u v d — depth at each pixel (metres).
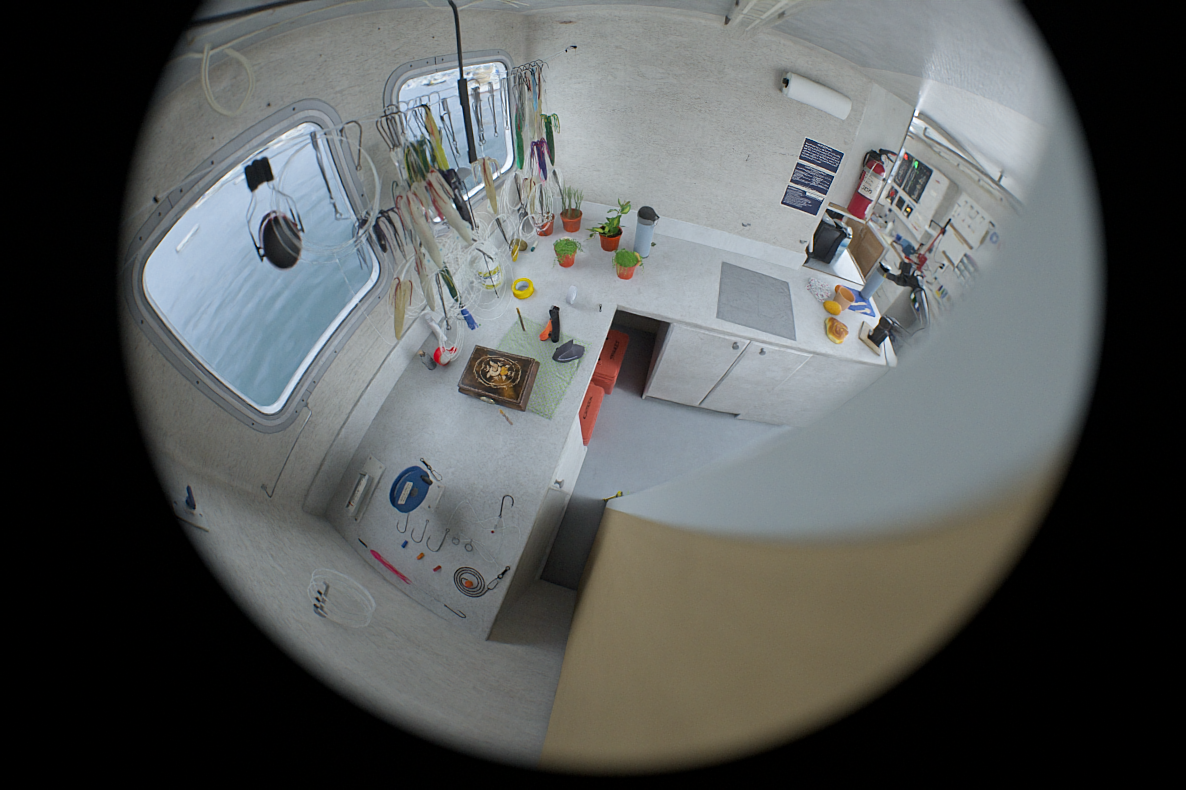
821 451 0.062
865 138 0.828
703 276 1.277
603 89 1.062
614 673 0.066
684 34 0.807
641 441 1.533
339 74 0.331
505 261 1.274
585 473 1.373
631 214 1.464
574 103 1.138
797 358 1.045
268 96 0.177
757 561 0.059
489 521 0.530
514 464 0.665
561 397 0.834
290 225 0.250
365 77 0.409
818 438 0.066
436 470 0.605
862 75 0.624
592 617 0.244
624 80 1.012
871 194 0.888
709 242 1.438
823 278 1.334
